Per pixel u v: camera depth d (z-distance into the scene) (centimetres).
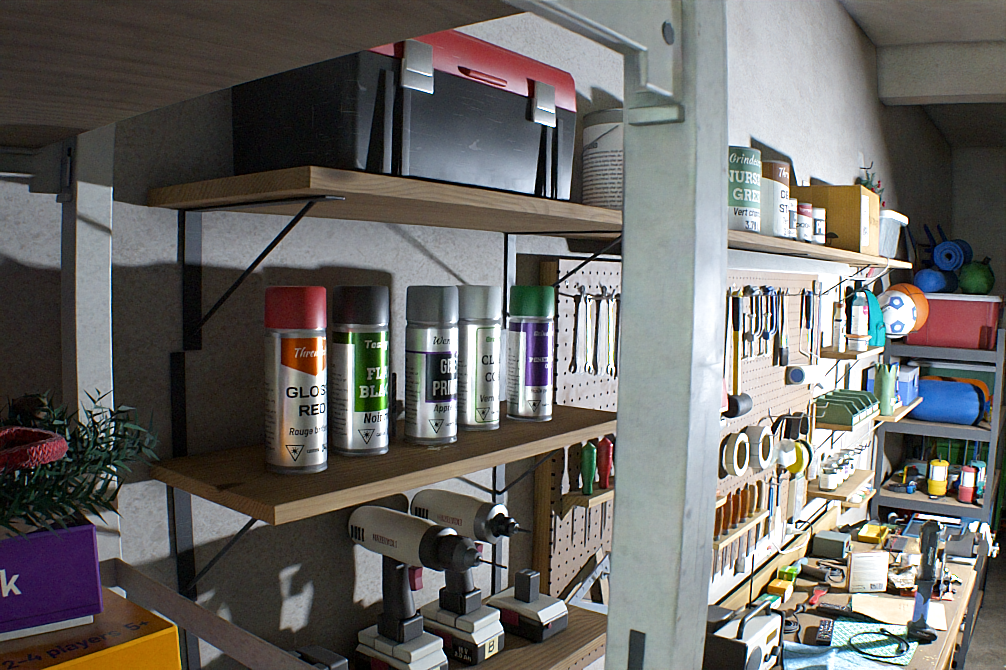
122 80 43.7
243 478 80.6
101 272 71.9
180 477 81.4
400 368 116.8
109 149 71.5
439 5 32.3
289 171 67.7
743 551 223.7
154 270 85.3
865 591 240.3
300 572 103.7
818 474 300.0
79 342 70.5
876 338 307.5
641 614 34.9
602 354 152.5
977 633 390.6
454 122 85.1
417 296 99.2
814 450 265.0
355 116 74.3
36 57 37.3
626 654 35.4
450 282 124.3
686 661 35.5
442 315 99.2
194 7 31.6
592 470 143.1
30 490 37.9
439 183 78.9
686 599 34.7
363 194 71.8
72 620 44.2
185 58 39.7
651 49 30.1
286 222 99.2
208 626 63.3
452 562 96.1
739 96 214.6
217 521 93.3
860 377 347.8
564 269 140.7
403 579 103.6
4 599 40.6
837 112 299.5
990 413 364.9
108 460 44.1
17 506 36.2
